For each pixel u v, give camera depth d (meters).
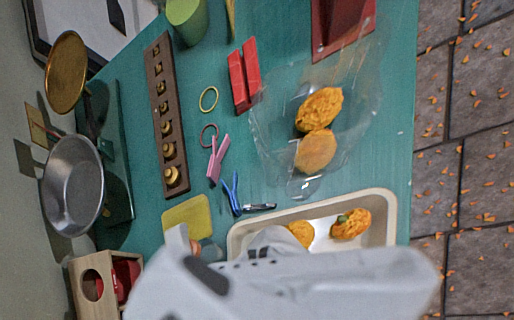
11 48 0.444
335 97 0.289
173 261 0.105
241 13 0.357
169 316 0.117
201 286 0.103
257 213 0.399
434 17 0.681
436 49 0.690
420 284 0.114
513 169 0.659
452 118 0.699
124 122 0.504
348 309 0.133
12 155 0.437
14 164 0.440
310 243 0.338
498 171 0.673
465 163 0.701
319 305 0.138
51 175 0.461
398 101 0.289
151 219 0.515
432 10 0.680
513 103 0.639
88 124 0.476
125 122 0.503
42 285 0.482
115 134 0.495
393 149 0.299
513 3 0.610
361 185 0.322
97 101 0.516
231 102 0.388
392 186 0.306
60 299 0.520
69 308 0.541
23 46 0.465
